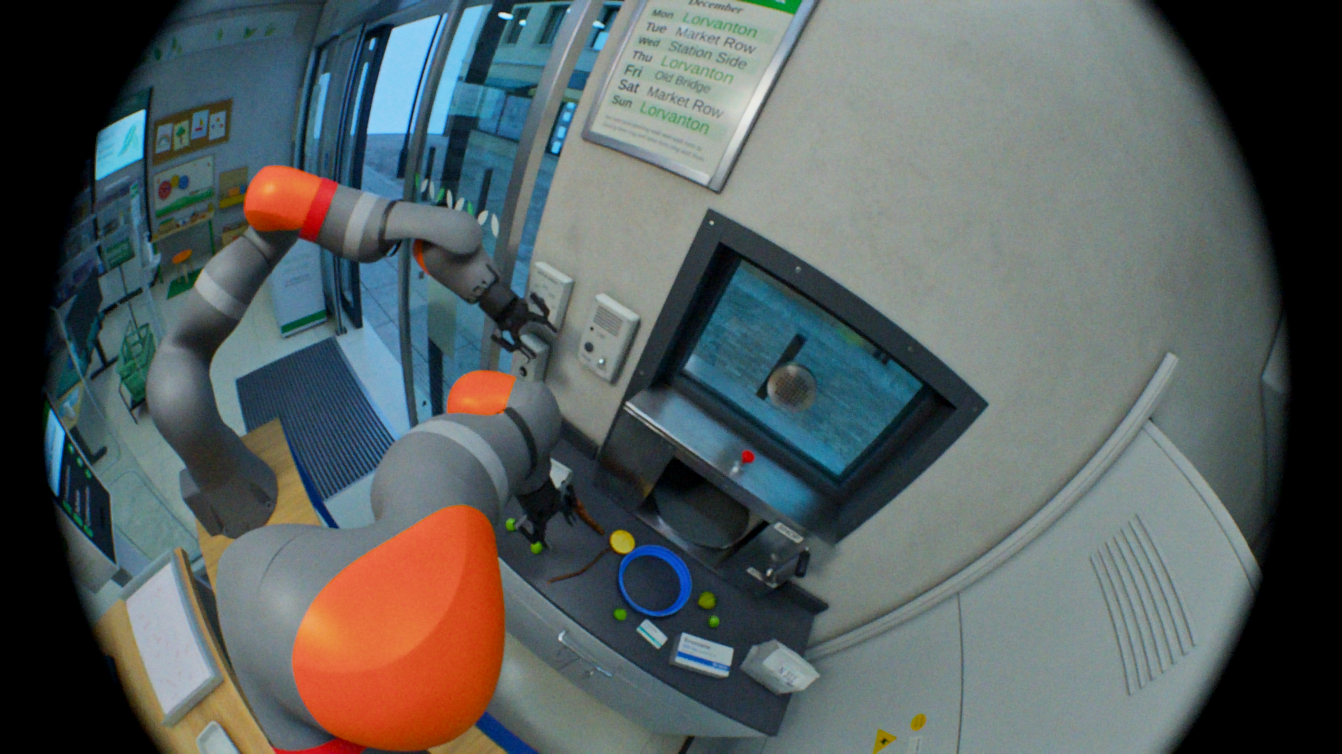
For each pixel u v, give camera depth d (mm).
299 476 566
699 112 509
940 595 605
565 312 842
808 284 561
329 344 1796
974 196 367
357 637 89
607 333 763
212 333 264
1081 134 194
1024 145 277
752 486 712
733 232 584
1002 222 357
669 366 849
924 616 628
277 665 59
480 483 274
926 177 397
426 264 556
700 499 1004
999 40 201
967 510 552
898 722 433
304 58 1240
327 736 72
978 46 232
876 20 299
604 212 686
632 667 639
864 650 734
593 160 645
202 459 254
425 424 301
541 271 783
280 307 1453
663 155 573
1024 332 397
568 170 680
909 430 631
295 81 1359
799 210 521
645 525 903
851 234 497
